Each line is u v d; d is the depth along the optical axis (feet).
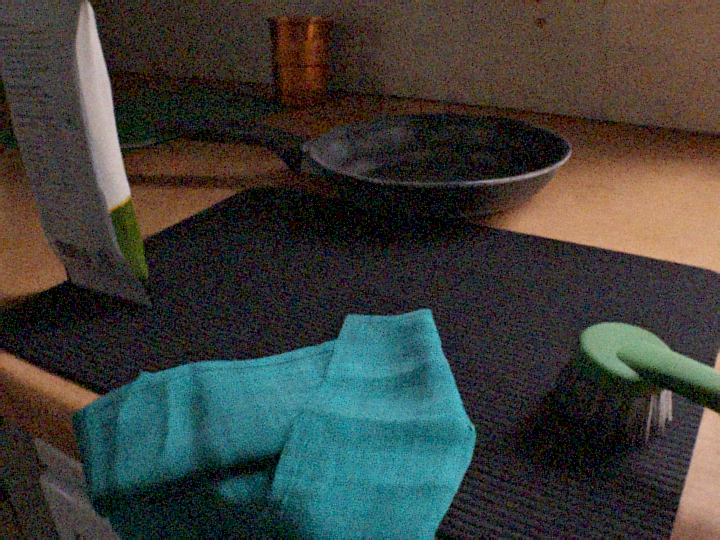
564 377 1.014
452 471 0.860
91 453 1.003
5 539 1.894
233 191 1.910
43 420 1.121
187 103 2.874
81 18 1.056
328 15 2.822
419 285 1.358
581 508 0.829
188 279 1.427
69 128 1.140
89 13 1.059
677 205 1.687
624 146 2.127
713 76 2.125
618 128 2.306
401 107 2.664
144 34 3.459
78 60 1.082
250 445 0.918
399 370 1.078
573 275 1.366
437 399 0.965
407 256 1.475
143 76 3.542
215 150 2.269
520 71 2.476
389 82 2.798
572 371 0.950
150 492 0.923
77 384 1.126
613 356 0.915
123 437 0.997
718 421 0.968
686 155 2.030
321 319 1.261
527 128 1.935
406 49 2.692
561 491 0.857
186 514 0.937
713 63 2.110
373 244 1.536
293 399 1.006
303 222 1.666
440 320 1.239
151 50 3.478
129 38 3.532
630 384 0.883
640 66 2.238
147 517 0.994
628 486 0.856
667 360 0.882
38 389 1.126
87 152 1.149
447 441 0.895
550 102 2.463
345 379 1.081
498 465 0.905
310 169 1.881
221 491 0.905
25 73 1.132
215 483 0.915
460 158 2.034
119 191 1.209
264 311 1.296
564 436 0.948
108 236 1.231
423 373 1.035
